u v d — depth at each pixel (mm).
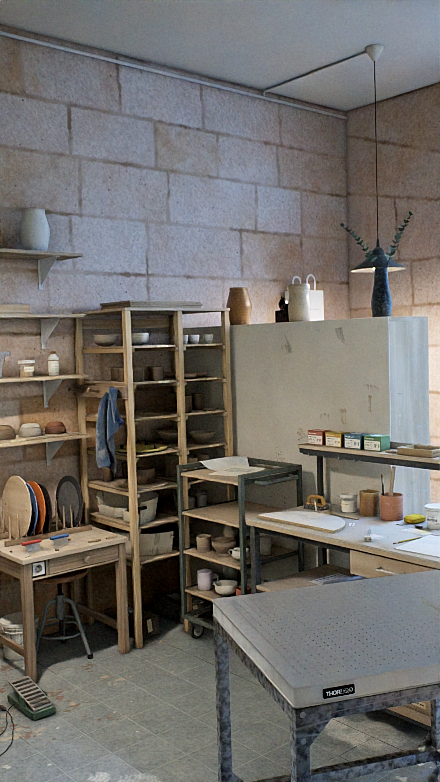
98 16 4263
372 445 3807
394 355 3923
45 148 4515
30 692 3658
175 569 5210
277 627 2433
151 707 3635
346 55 4964
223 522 4126
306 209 5927
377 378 3957
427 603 2600
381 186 5968
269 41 4694
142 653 4277
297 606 2619
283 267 5787
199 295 5277
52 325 4436
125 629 4274
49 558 3950
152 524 4405
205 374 4756
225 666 2700
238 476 4004
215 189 5344
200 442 4714
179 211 5149
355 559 3395
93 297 4746
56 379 4440
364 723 3422
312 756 3164
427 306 5725
